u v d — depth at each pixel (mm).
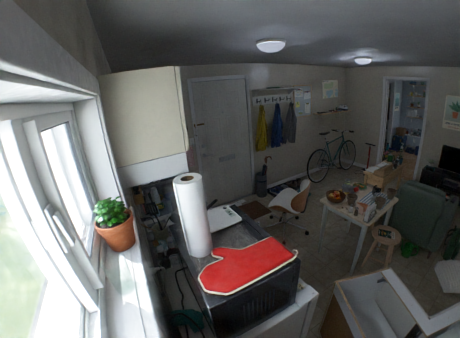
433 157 2978
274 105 3593
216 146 3296
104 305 369
